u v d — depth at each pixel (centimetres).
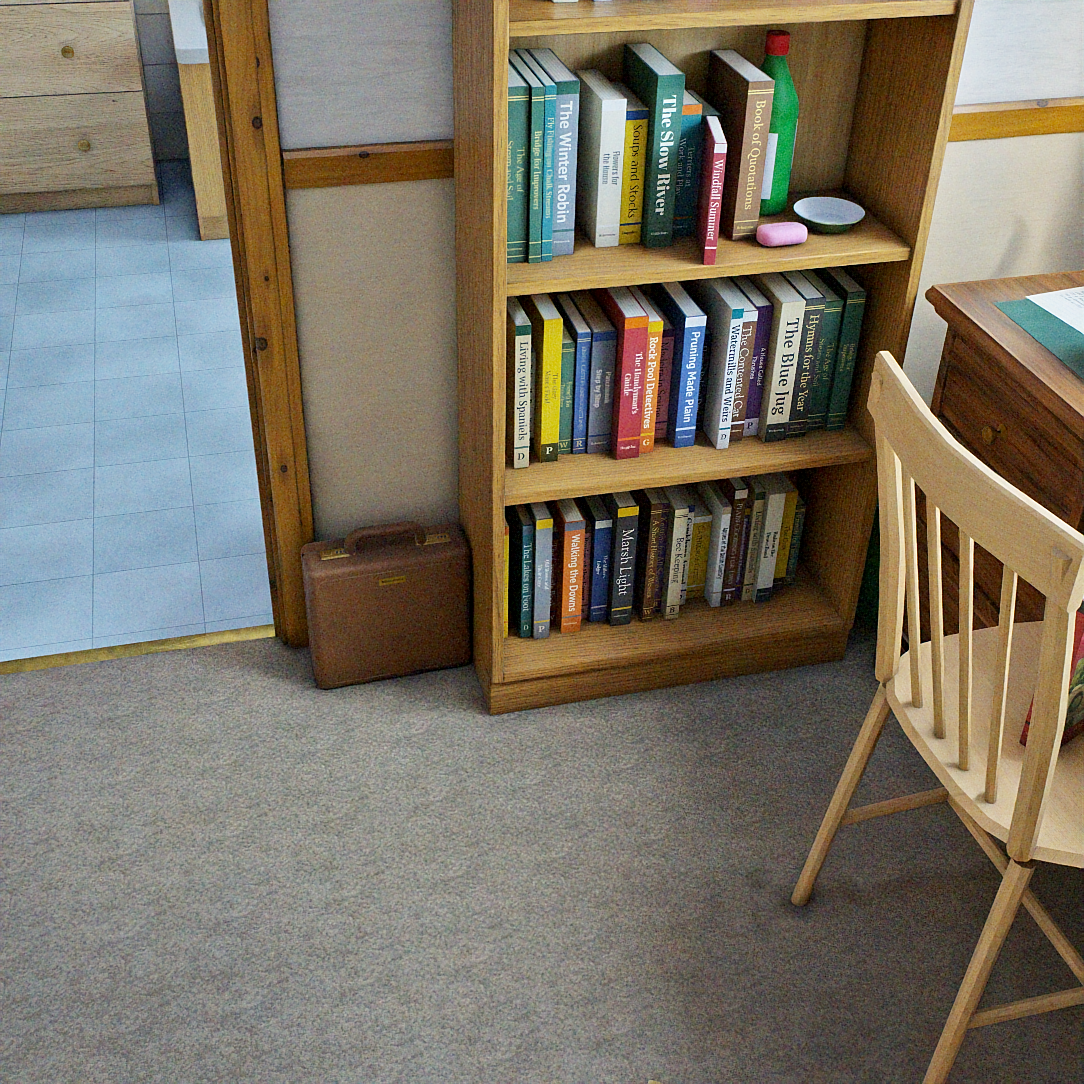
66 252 392.3
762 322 216.6
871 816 197.0
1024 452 195.5
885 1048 185.8
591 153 198.7
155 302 367.3
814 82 213.4
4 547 275.1
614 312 211.9
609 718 237.8
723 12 178.1
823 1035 187.2
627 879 208.6
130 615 258.3
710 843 214.9
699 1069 182.5
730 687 245.2
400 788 223.2
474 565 234.1
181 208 420.9
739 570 246.2
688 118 196.5
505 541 227.5
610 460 221.2
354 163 203.5
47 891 204.6
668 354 218.6
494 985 192.6
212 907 202.7
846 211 212.7
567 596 236.2
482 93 181.6
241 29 189.0
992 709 150.0
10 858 209.6
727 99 200.8
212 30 192.1
